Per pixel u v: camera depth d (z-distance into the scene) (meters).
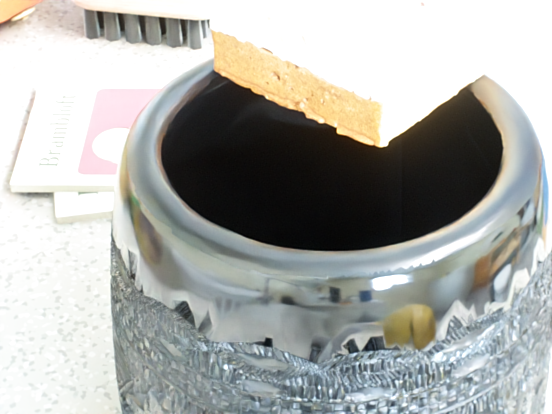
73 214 0.600
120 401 0.477
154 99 0.451
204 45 0.714
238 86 0.472
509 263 0.403
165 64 0.700
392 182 0.522
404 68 0.417
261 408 0.408
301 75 0.436
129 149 0.431
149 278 0.412
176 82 0.459
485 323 0.405
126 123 0.646
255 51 0.445
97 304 0.561
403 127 0.432
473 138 0.474
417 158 0.508
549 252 0.430
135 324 0.429
